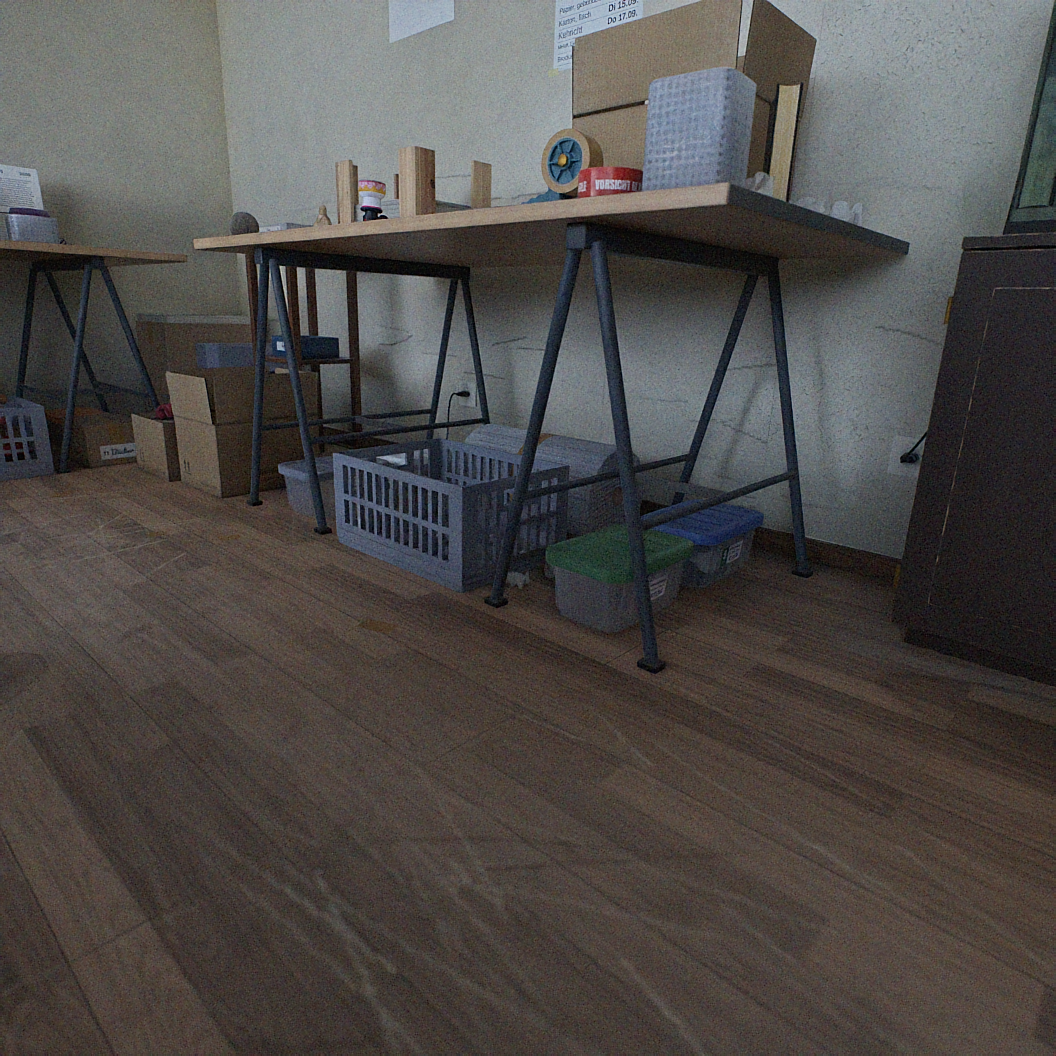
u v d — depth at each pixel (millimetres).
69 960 638
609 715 1059
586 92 1435
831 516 1721
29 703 1041
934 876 769
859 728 1046
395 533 1630
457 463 1958
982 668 1244
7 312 2847
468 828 818
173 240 3241
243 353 2917
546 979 635
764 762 958
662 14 1292
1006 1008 622
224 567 1605
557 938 677
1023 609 1139
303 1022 590
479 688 1123
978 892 749
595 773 924
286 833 801
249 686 1107
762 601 1510
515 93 2128
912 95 1444
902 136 1470
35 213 2306
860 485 1661
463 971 640
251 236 1703
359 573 1596
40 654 1186
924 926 704
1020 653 1157
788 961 661
